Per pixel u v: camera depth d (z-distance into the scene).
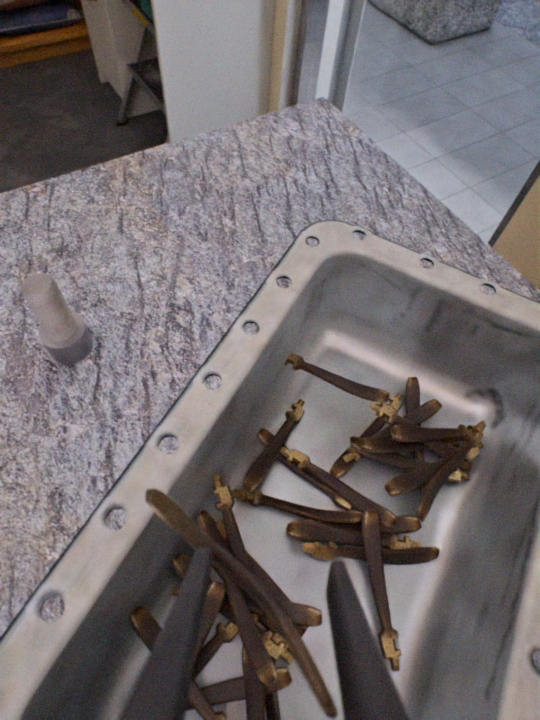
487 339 0.279
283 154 0.451
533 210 1.001
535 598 0.184
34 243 0.371
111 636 0.214
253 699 0.213
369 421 0.308
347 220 0.409
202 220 0.397
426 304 0.282
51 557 0.255
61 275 0.356
